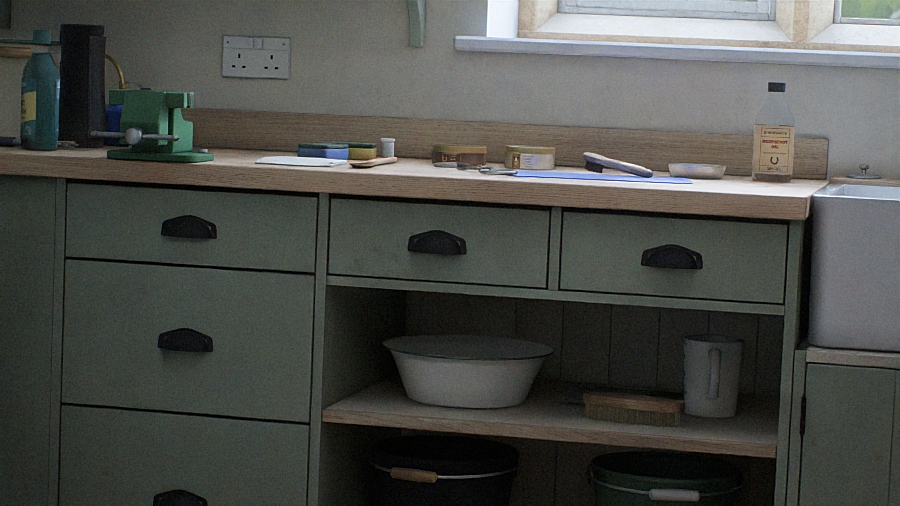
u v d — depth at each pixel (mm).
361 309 4241
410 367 4109
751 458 4435
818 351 3804
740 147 4384
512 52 4467
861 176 4262
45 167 4071
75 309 4111
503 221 3912
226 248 4034
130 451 4107
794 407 3821
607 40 4752
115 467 4117
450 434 4573
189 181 4010
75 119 4379
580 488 4519
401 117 4560
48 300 4123
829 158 4367
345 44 4575
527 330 4519
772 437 3924
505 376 4082
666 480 3987
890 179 4284
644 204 3823
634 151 4433
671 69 4425
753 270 3818
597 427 3952
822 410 3809
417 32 4504
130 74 4688
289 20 4599
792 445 3826
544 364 4516
